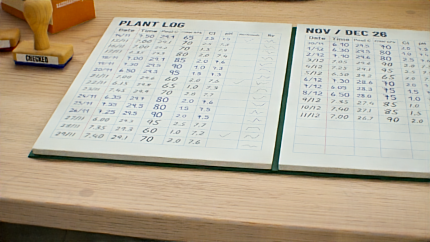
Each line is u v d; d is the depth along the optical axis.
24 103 0.788
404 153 0.682
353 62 0.835
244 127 0.724
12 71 0.851
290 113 0.745
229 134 0.714
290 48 0.878
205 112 0.749
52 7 0.918
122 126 0.730
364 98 0.767
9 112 0.773
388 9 0.981
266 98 0.770
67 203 0.642
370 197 0.641
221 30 0.911
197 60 0.845
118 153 0.691
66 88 0.814
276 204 0.636
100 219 0.640
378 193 0.646
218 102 0.765
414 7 0.987
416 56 0.846
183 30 0.913
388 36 0.891
